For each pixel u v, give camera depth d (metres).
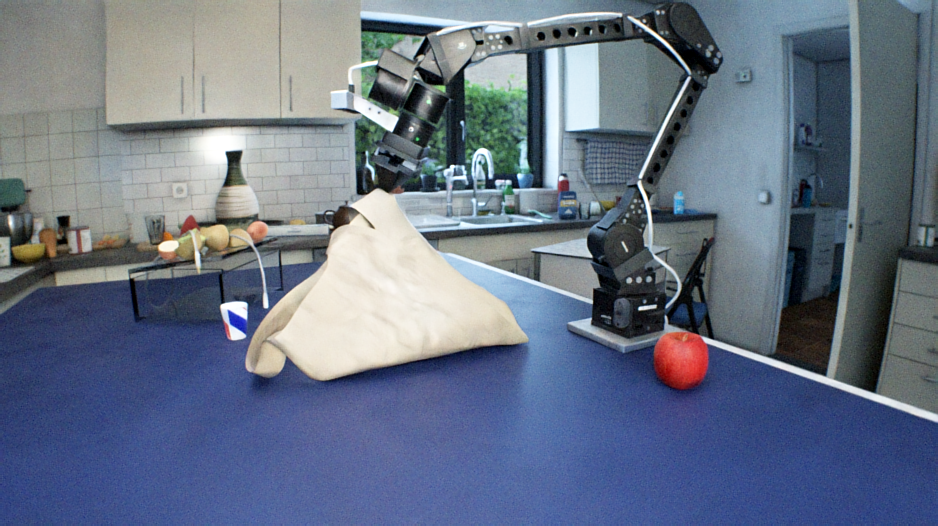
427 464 0.491
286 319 0.757
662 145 0.814
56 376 0.659
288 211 2.701
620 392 0.644
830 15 2.396
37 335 0.841
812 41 4.059
